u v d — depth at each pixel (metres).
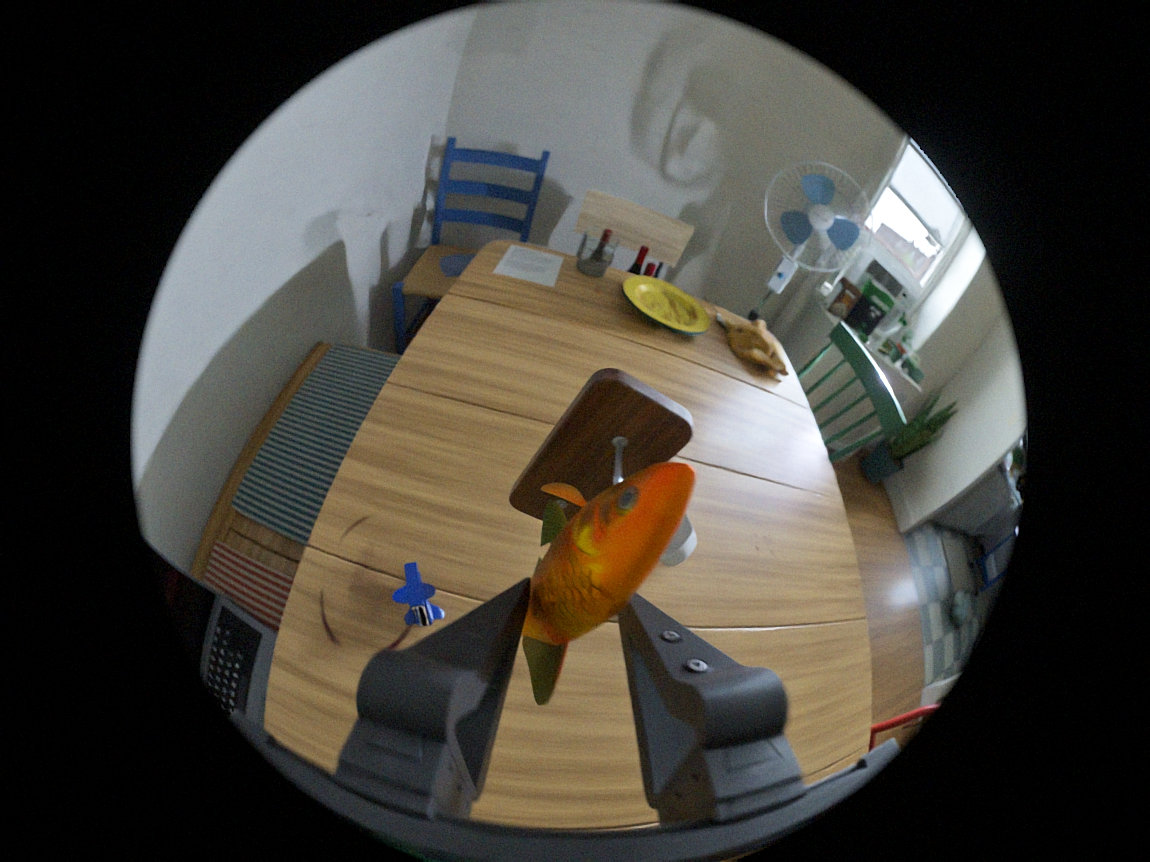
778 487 0.516
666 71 0.740
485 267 0.649
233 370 0.486
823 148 0.824
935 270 1.166
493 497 0.379
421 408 0.417
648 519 0.086
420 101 0.699
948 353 1.358
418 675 0.053
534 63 0.750
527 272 0.675
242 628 0.344
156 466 0.284
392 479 0.354
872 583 1.417
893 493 1.898
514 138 1.010
